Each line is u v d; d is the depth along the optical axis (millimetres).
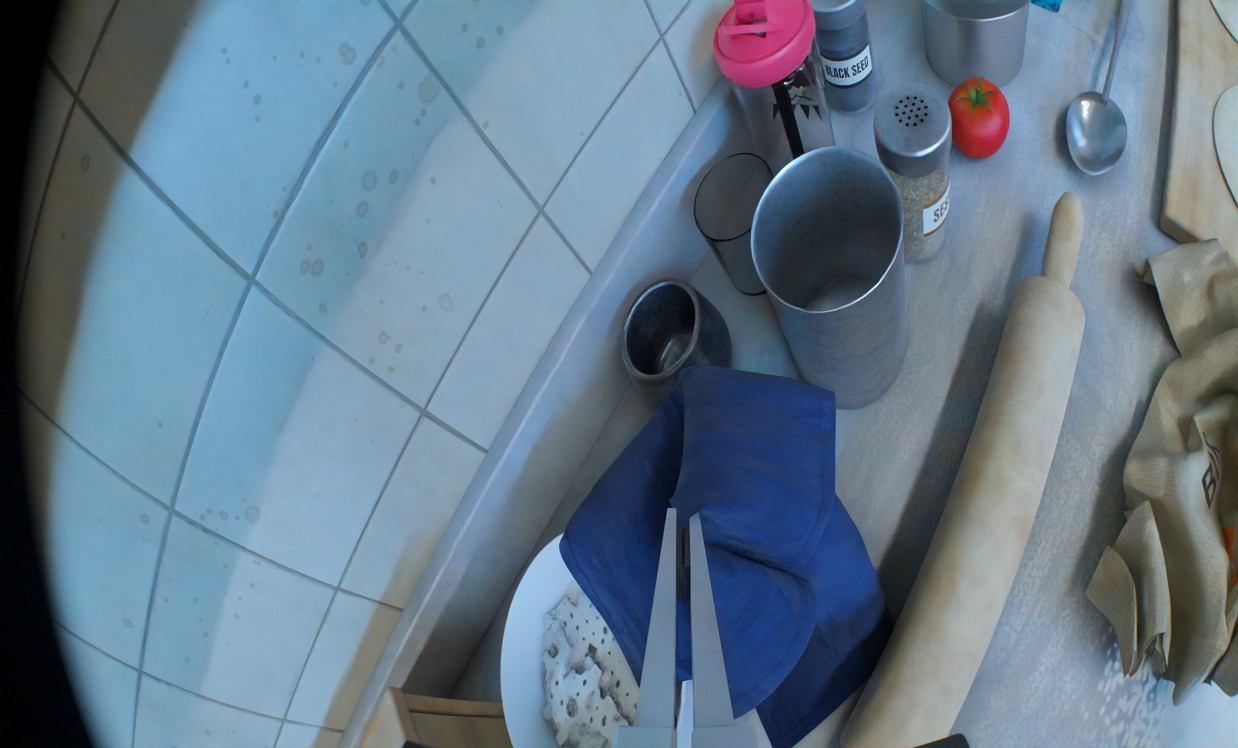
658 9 351
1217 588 133
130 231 132
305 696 286
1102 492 231
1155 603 156
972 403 298
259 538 235
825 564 238
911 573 276
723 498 198
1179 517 166
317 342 243
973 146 340
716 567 194
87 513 121
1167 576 177
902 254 258
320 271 233
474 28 258
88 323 116
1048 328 240
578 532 263
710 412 254
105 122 105
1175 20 299
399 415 302
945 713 198
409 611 339
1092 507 231
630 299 401
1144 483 194
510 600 402
